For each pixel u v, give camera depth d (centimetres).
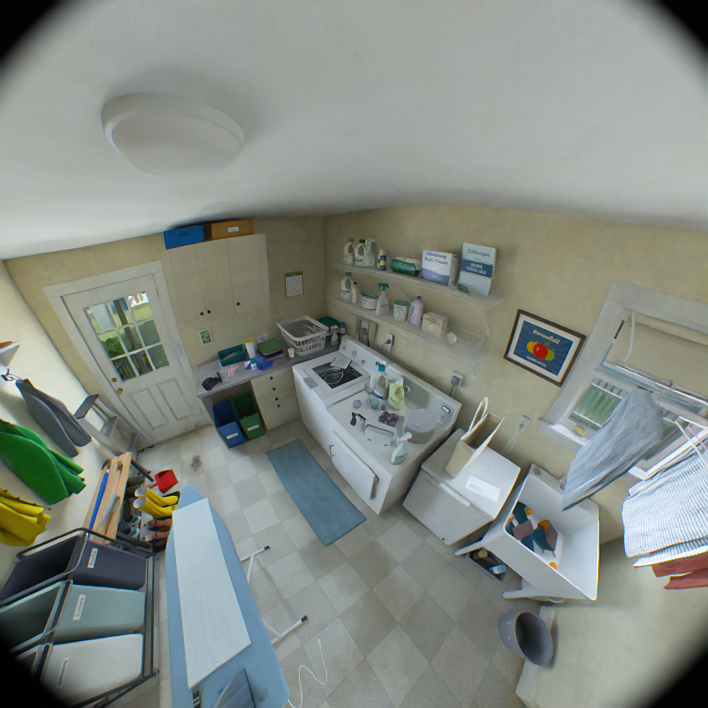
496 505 88.2
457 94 20.5
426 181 75.2
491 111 22.4
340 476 194.5
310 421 219.1
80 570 39.7
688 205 21.4
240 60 14.0
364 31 11.9
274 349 214.3
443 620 74.7
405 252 159.5
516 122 23.2
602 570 54.4
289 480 184.1
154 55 10.0
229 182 64.1
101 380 125.7
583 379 75.9
